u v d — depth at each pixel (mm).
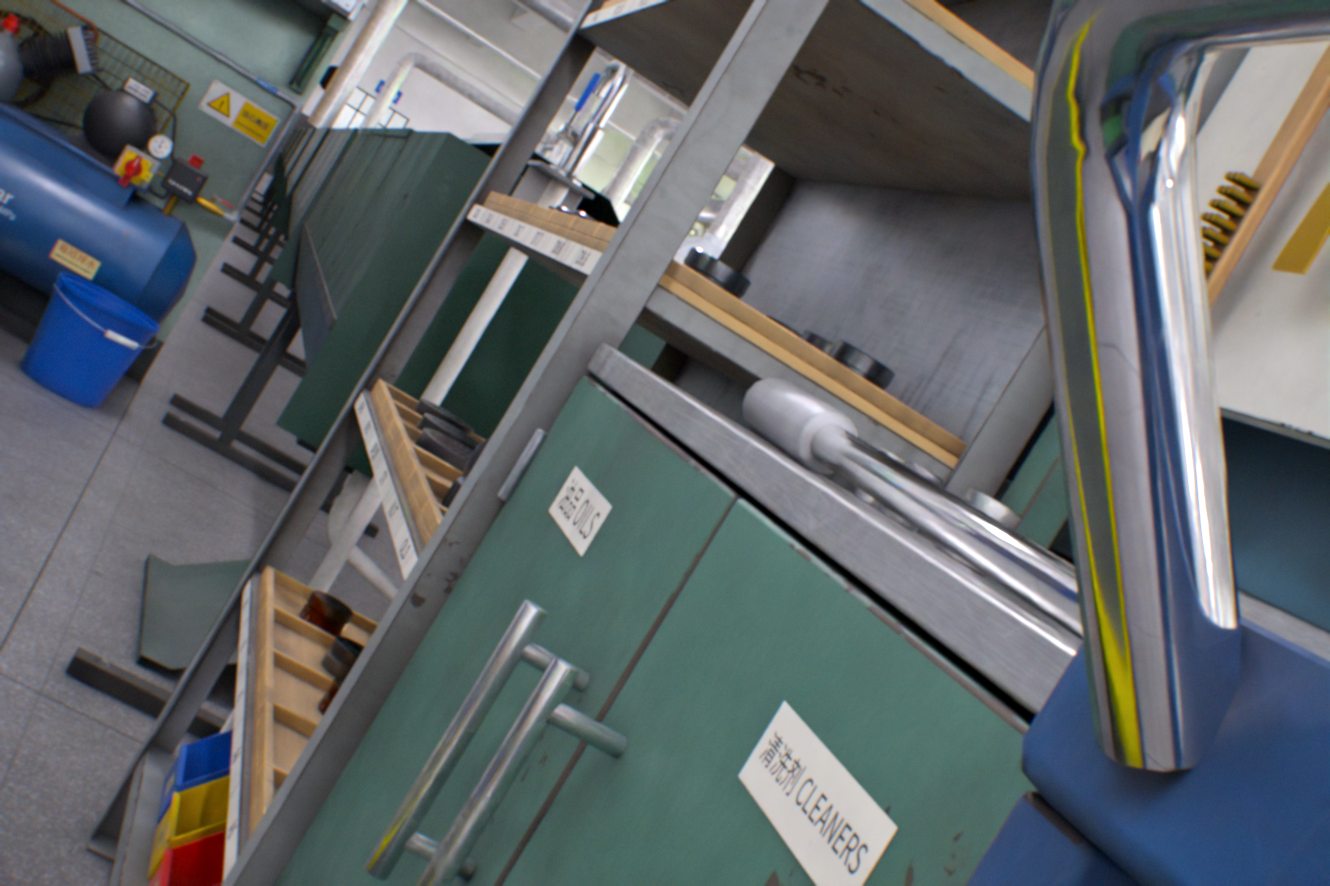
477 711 758
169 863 1567
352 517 2209
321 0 4080
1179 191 222
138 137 4182
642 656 726
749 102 1097
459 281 2241
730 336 1126
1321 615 924
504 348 2269
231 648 1947
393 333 1894
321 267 3025
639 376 966
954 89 1175
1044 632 465
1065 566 617
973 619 500
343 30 4530
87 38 4181
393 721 1051
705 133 1095
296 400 2221
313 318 2887
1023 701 455
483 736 869
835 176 1814
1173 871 230
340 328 2218
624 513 856
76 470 3419
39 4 4315
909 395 1389
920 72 1185
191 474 3989
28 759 2028
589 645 796
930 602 528
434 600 1109
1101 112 214
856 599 575
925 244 1531
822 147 1693
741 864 548
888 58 1200
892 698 517
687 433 833
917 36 1118
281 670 1599
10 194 4087
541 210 1516
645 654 724
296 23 4621
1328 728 218
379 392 1830
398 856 763
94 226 4149
